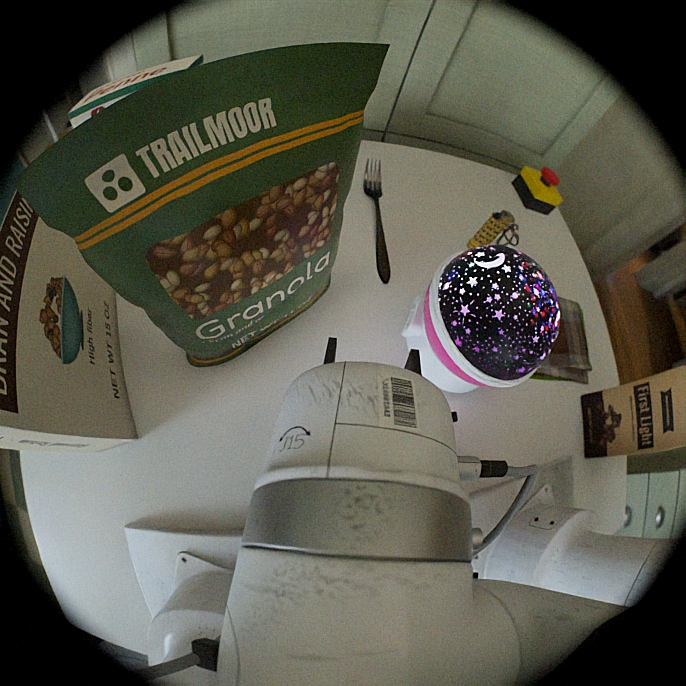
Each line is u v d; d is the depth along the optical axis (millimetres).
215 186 103
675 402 160
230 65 62
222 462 236
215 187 103
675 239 1835
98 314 207
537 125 369
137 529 184
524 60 228
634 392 226
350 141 134
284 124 100
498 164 495
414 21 200
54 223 62
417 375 117
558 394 317
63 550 158
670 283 1597
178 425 237
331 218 174
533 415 301
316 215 160
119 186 75
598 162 684
